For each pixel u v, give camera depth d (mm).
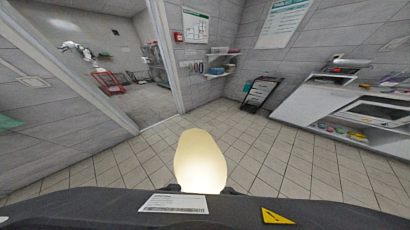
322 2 962
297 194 818
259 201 55
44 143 812
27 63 554
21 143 725
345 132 1292
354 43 985
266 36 1362
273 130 1486
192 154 116
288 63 1394
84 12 2556
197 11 969
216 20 1183
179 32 987
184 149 122
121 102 2457
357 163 1031
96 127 1009
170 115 1899
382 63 956
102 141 1148
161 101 2465
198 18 1018
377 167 993
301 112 1322
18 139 704
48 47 623
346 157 1091
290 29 1187
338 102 1039
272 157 1107
